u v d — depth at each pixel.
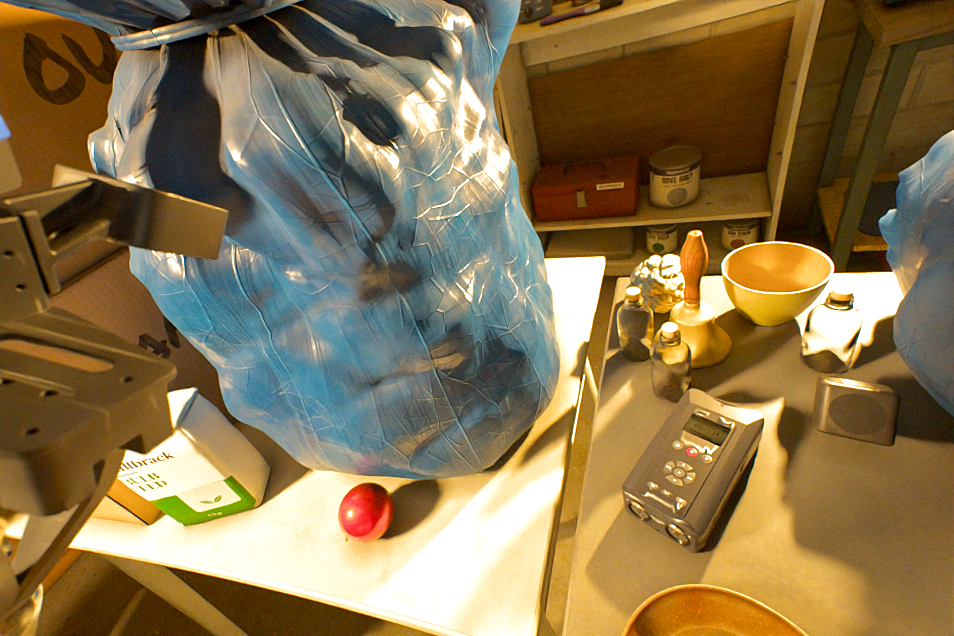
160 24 0.370
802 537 0.430
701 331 0.568
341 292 0.412
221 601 1.326
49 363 0.163
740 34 1.539
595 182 1.715
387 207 0.362
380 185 0.355
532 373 0.538
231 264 0.422
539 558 0.492
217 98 0.375
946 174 0.418
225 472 0.581
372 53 0.397
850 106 1.533
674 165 1.639
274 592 1.302
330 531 0.574
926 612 0.385
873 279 0.623
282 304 0.440
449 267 0.452
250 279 0.426
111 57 0.616
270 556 0.572
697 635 0.393
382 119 0.357
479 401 0.511
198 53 0.386
